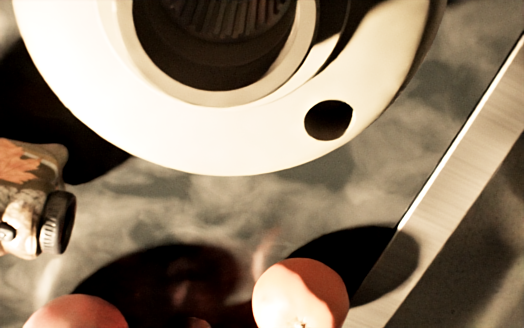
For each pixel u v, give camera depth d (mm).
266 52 187
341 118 218
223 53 197
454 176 403
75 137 396
